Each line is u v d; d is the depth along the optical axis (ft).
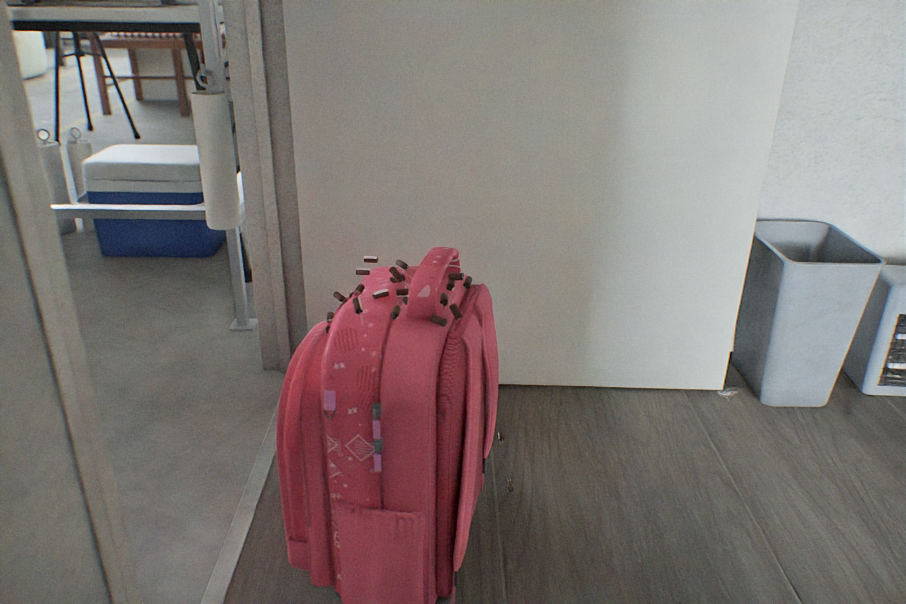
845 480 4.348
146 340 5.822
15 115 1.619
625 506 4.113
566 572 3.660
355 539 3.147
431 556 3.229
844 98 5.020
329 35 4.270
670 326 5.007
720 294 4.896
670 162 4.530
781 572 3.680
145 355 5.602
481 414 3.703
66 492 1.880
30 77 18.214
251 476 4.298
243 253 6.773
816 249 5.317
